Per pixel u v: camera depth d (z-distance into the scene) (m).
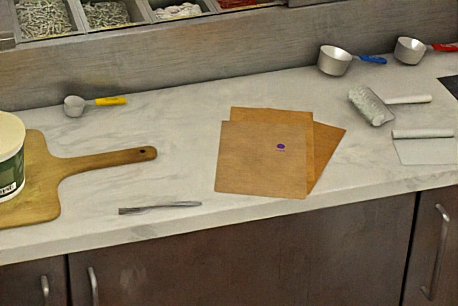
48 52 2.302
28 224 1.986
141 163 2.154
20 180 2.058
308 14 2.393
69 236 1.955
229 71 2.437
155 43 2.349
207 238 2.060
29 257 1.960
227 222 2.018
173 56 2.379
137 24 2.351
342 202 2.054
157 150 2.193
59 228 1.978
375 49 2.493
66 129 2.288
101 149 2.209
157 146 2.206
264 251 2.115
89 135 2.260
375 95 2.285
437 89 2.342
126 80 2.389
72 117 2.331
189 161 2.149
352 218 2.115
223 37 2.379
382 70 2.432
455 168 2.072
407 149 2.136
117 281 2.074
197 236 2.051
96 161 2.142
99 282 2.065
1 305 2.043
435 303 2.325
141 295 2.111
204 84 2.424
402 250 2.202
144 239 1.997
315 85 2.390
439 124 2.215
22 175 2.065
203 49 2.386
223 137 2.217
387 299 2.282
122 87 2.398
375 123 2.206
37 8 2.550
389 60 2.472
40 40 2.333
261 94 2.369
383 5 2.424
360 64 2.463
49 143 2.242
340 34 2.445
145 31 2.326
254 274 2.147
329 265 2.180
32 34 2.418
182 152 2.180
